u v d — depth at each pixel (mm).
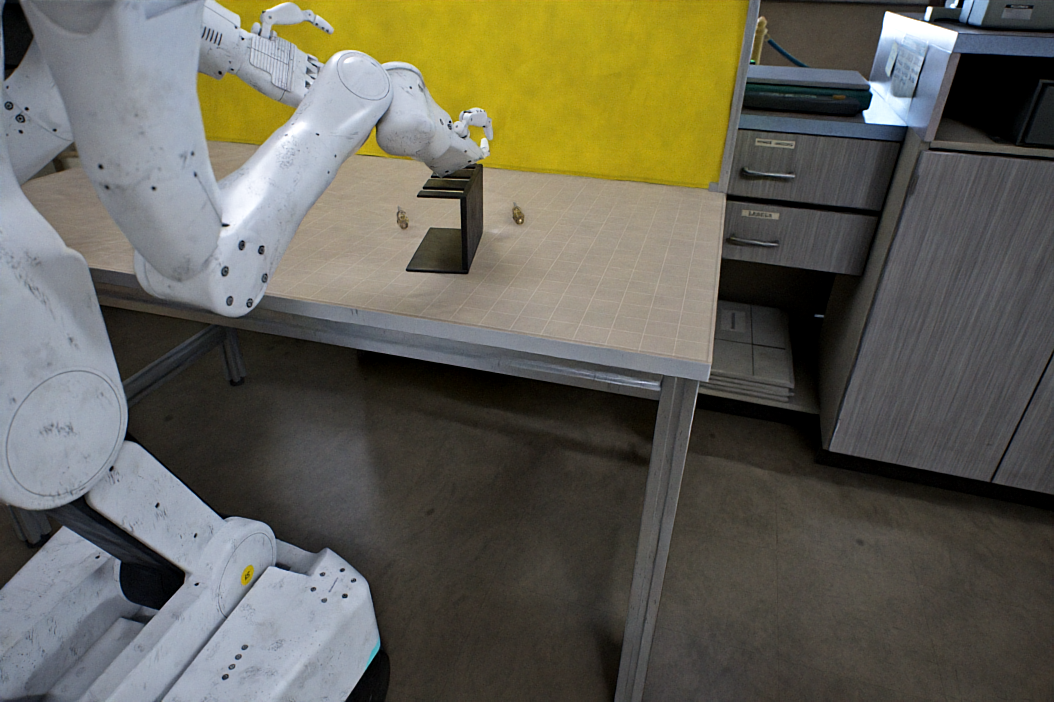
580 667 1309
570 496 1736
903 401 1631
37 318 611
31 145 709
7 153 610
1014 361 1508
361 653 1014
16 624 851
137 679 807
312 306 956
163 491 848
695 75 1399
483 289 1002
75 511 758
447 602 1437
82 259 647
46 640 869
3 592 973
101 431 699
